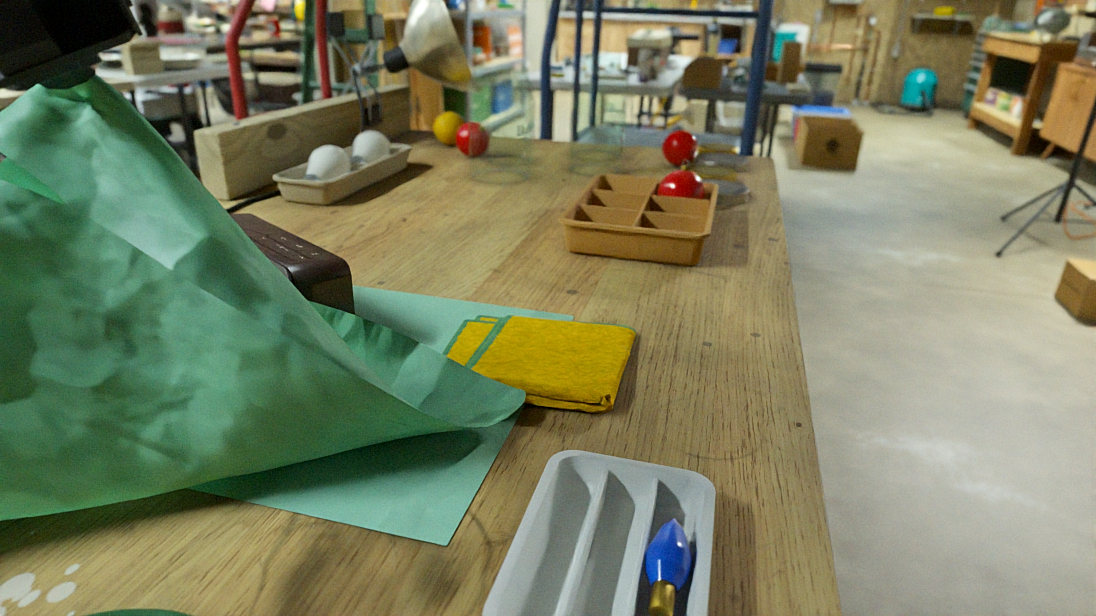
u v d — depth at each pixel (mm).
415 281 691
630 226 818
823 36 8284
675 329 608
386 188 1008
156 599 327
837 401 2156
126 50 2989
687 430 467
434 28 1194
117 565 345
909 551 1574
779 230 878
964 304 2886
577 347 552
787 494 410
